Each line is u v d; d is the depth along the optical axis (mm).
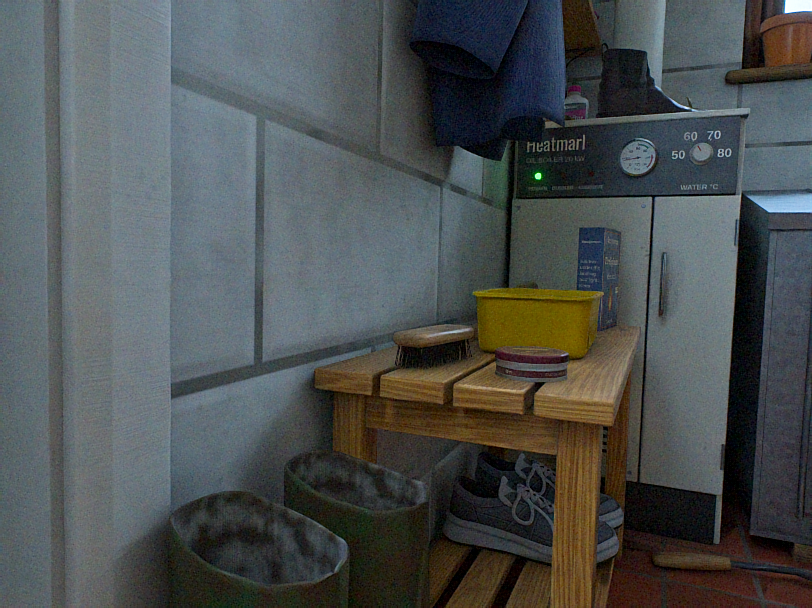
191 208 433
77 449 345
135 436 375
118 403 362
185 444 439
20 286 342
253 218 499
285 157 536
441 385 534
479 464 1067
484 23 712
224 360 474
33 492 347
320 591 352
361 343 693
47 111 329
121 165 355
